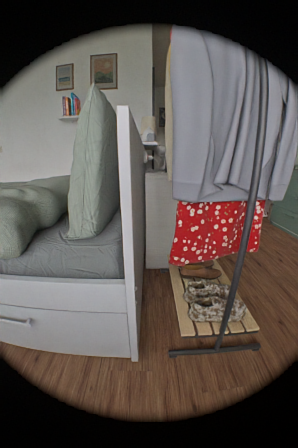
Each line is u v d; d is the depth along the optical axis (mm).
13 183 1636
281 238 1952
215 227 730
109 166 664
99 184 588
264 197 635
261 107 412
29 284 580
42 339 684
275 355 692
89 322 639
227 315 644
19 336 685
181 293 919
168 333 857
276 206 2259
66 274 605
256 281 1234
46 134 1915
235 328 700
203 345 786
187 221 663
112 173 733
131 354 696
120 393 584
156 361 717
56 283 576
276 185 582
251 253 1634
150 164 2047
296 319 875
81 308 614
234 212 711
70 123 1882
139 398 568
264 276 1286
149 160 2032
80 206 590
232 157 573
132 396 574
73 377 629
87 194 579
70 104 1728
